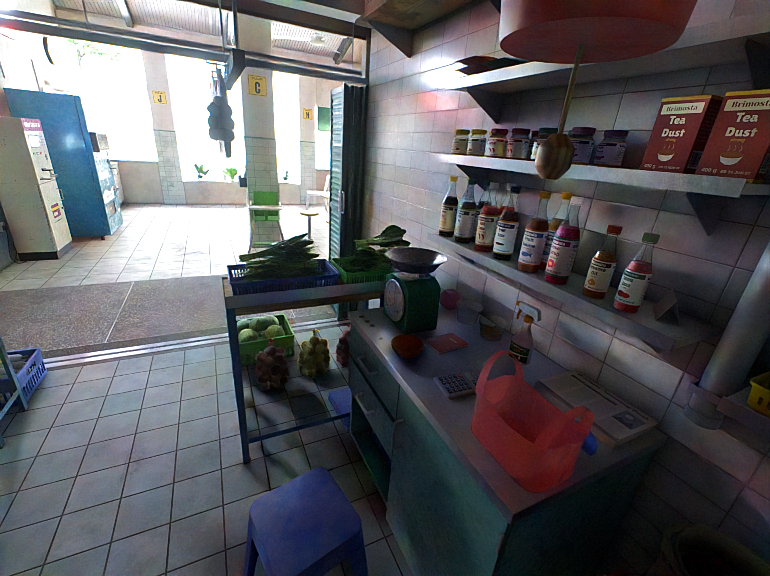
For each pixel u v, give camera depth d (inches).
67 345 100.32
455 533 38.40
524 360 49.98
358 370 61.92
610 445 36.90
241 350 94.98
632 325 33.33
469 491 35.21
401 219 89.80
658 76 36.67
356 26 95.05
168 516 57.84
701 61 31.65
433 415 39.53
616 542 46.13
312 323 122.80
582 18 10.01
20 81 179.71
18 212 150.94
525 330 49.27
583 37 11.51
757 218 31.08
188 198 309.95
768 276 28.46
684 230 36.00
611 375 44.45
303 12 88.79
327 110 336.87
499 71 44.78
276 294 58.01
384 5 64.01
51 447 68.48
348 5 77.27
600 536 43.41
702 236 34.72
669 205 36.96
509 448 32.07
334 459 70.68
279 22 91.54
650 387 40.45
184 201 308.87
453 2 60.45
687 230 35.77
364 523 59.12
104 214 189.85
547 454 29.32
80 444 69.60
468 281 68.12
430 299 55.45
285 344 100.34
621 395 43.56
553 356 52.09
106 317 116.62
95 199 185.83
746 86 30.86
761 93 26.58
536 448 29.53
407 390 44.51
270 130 183.89
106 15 250.99
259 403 84.05
